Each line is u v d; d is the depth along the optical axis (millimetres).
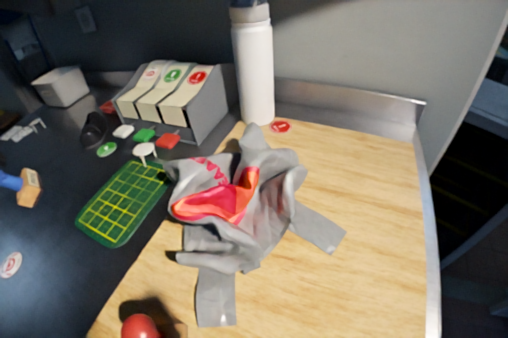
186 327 222
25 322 225
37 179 230
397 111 456
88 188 401
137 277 275
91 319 236
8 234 330
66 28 665
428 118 449
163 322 235
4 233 332
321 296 245
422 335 197
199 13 489
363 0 352
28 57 2354
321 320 227
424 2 309
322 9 393
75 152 492
